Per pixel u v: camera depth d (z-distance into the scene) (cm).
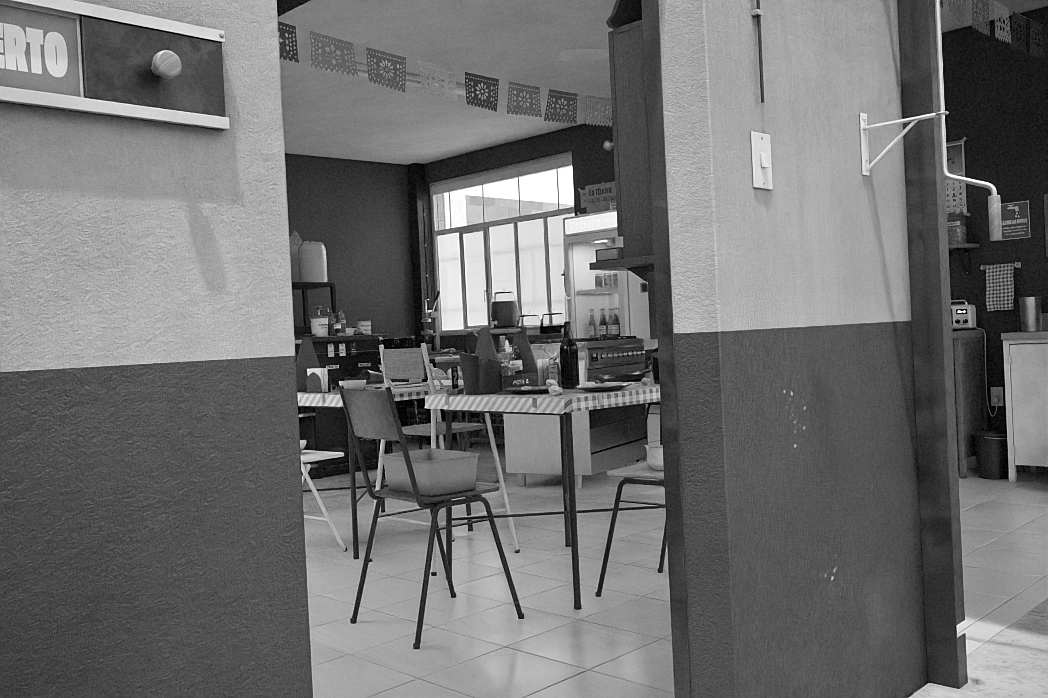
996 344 585.3
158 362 109.0
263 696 117.1
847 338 226.9
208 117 112.5
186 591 110.6
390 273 941.6
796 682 206.1
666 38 195.0
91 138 104.4
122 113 105.3
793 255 210.1
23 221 99.3
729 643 190.6
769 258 203.0
